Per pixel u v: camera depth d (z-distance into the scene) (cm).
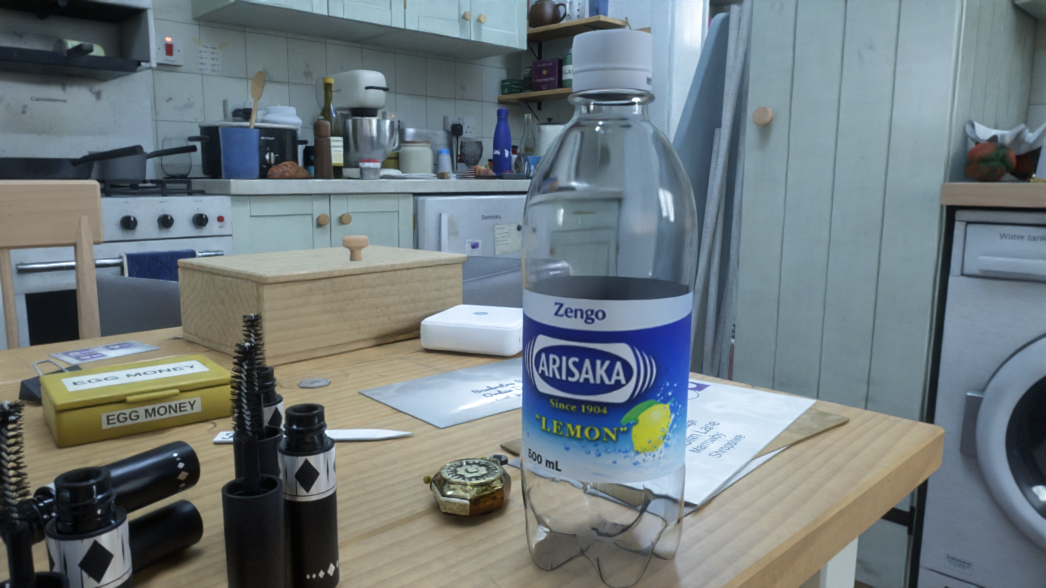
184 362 54.3
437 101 308.1
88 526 21.7
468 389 57.7
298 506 28.4
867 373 152.7
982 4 142.0
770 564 32.6
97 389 47.3
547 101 330.2
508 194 261.7
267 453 31.7
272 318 64.3
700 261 184.3
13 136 199.7
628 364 27.9
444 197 234.2
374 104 237.6
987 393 134.7
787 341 164.5
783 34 157.7
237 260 73.5
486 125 328.4
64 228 99.4
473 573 31.1
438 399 55.0
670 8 278.8
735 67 171.9
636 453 28.5
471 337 68.3
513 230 256.2
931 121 139.0
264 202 198.4
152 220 176.7
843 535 38.5
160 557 31.0
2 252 95.1
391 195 226.6
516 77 337.5
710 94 179.1
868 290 150.7
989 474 134.9
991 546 139.9
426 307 77.3
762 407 52.3
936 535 146.9
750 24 180.5
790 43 156.8
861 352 153.1
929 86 138.6
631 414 28.2
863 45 146.3
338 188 211.1
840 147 151.7
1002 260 131.2
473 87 320.6
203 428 48.9
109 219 170.1
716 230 183.4
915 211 142.7
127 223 170.8
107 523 22.2
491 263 166.8
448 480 36.4
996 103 156.7
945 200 136.8
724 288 197.2
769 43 160.1
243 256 77.2
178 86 235.9
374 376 62.0
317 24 245.5
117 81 215.9
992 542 139.7
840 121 151.1
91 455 44.1
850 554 50.2
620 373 27.9
